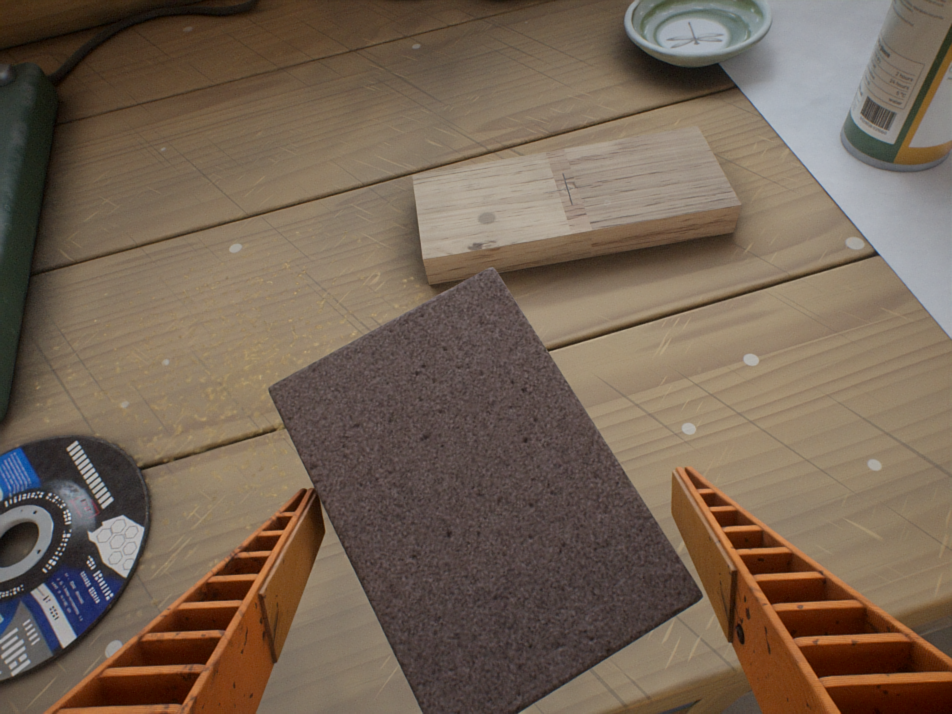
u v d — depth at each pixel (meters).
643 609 0.156
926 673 0.103
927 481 0.277
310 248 0.398
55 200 0.451
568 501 0.164
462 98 0.469
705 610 0.258
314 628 0.269
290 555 0.157
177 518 0.304
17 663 0.271
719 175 0.367
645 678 0.246
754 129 0.418
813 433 0.295
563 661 0.154
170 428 0.334
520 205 0.370
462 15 0.535
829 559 0.264
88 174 0.464
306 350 0.353
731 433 0.299
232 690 0.123
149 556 0.295
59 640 0.274
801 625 0.121
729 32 0.464
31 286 0.405
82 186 0.457
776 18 0.484
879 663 0.112
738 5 0.470
